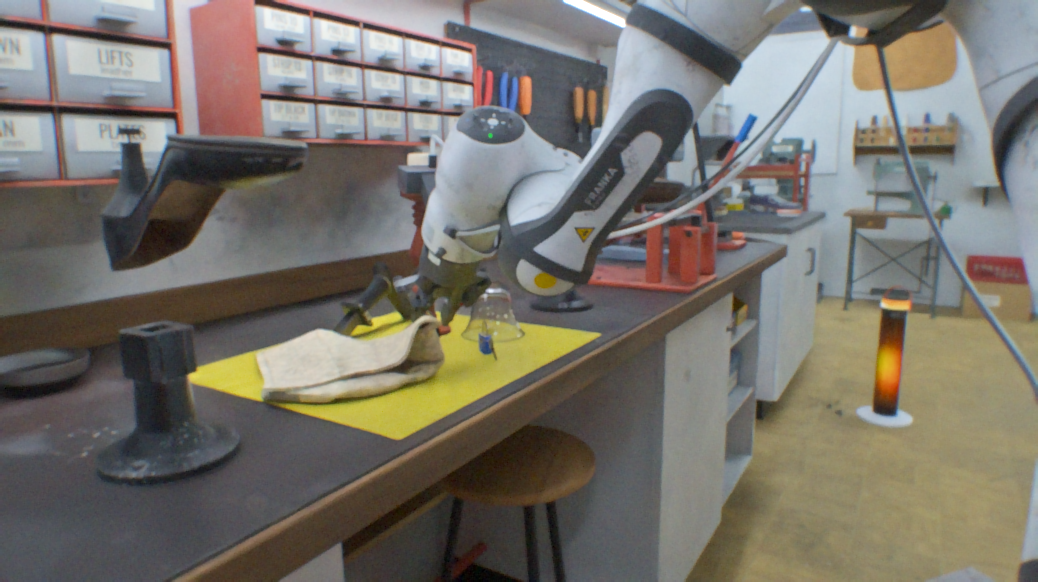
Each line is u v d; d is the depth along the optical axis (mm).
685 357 1502
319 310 1254
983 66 417
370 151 1493
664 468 1441
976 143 4993
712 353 1699
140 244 612
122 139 843
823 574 1848
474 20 1778
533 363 895
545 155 704
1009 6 390
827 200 5621
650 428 1425
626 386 1440
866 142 5254
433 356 828
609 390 1464
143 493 545
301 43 1105
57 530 487
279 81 1075
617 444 1475
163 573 435
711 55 550
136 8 843
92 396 784
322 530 528
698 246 1403
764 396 2953
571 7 1822
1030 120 392
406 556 1723
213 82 1092
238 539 477
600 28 2106
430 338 818
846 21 470
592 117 2303
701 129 3567
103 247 1020
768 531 2076
